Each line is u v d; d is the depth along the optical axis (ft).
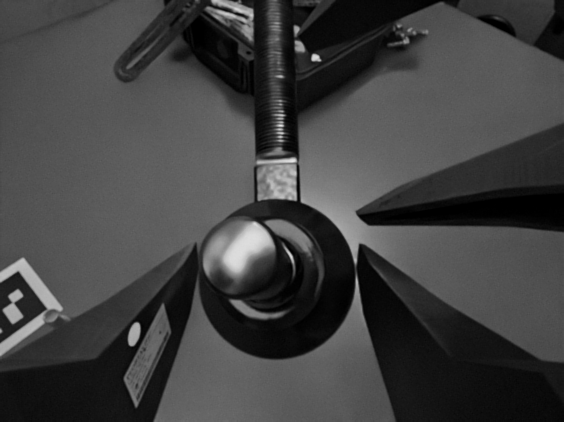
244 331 0.379
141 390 0.288
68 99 1.602
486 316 1.201
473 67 1.896
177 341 0.355
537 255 1.333
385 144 1.576
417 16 2.117
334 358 1.103
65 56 1.749
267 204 0.424
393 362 0.320
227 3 1.847
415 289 0.315
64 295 1.154
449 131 1.641
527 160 0.278
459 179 0.306
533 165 0.274
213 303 0.394
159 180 1.406
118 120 1.556
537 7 3.345
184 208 1.347
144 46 1.594
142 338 0.285
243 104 1.653
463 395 0.225
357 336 1.141
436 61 1.905
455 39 2.018
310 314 0.369
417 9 0.506
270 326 0.344
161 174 1.422
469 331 0.261
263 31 0.531
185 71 1.747
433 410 0.260
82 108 1.579
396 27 1.974
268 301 0.328
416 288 0.316
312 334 0.384
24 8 2.083
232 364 1.077
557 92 1.827
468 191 0.299
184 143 1.511
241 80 1.607
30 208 1.309
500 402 0.194
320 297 0.371
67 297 1.152
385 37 1.924
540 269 1.304
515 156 0.283
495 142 1.621
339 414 1.026
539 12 3.352
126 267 1.214
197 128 1.560
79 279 1.184
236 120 1.598
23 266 1.195
